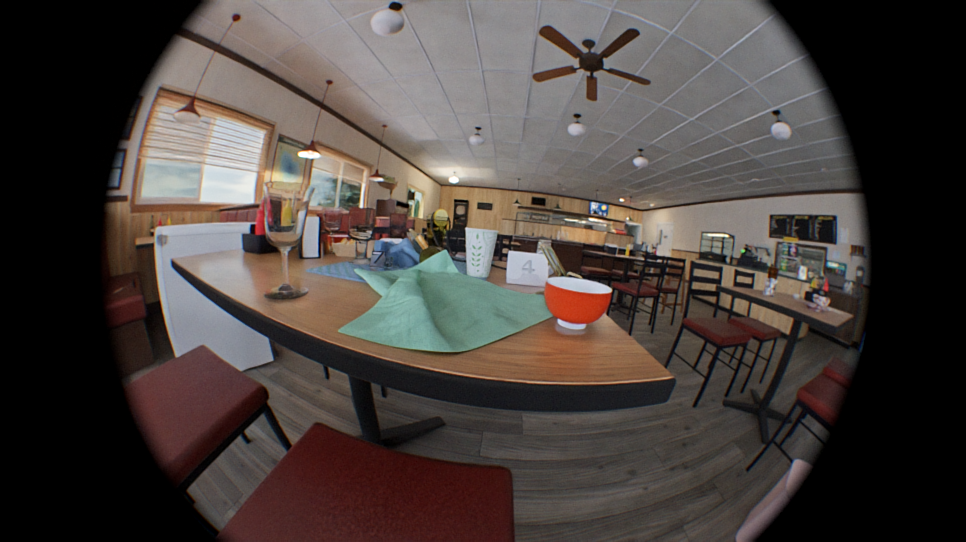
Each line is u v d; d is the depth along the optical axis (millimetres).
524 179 7911
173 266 234
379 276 379
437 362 178
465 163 6582
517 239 5265
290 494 135
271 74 1420
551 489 542
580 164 5325
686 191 5019
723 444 471
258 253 503
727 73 867
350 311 252
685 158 3177
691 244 6001
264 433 476
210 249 575
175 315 366
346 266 491
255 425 483
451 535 159
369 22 1210
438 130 4191
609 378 162
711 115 1650
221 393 228
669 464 517
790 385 505
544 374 172
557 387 158
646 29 964
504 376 167
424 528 164
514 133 4103
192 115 515
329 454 247
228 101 1013
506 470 293
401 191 6408
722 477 304
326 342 175
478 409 1002
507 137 4347
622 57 1465
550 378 166
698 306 3107
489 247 523
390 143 4904
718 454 434
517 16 1257
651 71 1489
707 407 779
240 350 731
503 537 160
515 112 3241
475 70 2195
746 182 2741
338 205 3852
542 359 196
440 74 2292
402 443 716
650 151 3483
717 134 1949
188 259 281
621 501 424
